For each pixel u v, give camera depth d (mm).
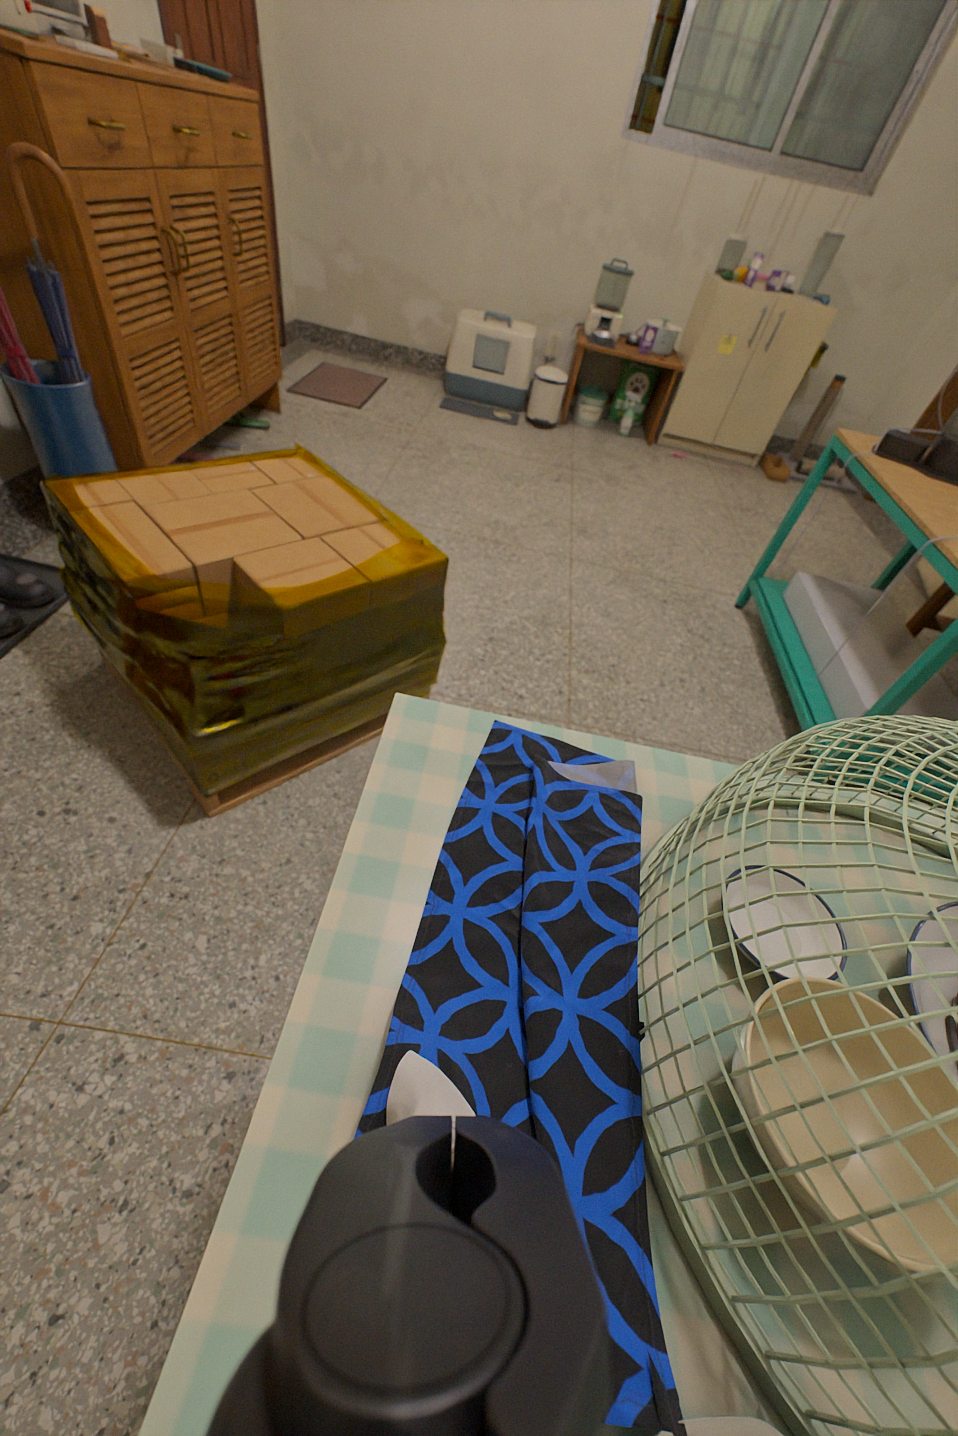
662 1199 280
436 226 3187
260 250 2272
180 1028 948
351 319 3534
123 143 1514
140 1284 755
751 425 3305
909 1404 256
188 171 1772
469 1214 164
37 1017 927
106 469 1670
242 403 2346
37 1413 685
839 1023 326
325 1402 88
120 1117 860
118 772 1259
